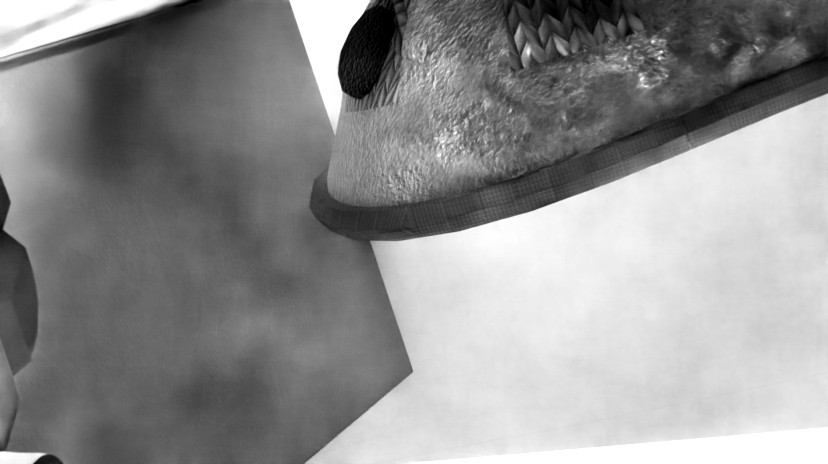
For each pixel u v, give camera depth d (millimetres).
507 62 316
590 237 556
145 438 399
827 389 541
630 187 548
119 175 414
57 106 399
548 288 564
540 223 560
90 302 393
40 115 392
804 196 530
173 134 438
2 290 145
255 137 472
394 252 580
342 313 491
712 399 554
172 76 443
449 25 328
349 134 347
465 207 309
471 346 578
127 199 414
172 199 431
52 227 387
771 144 530
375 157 332
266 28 491
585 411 570
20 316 147
